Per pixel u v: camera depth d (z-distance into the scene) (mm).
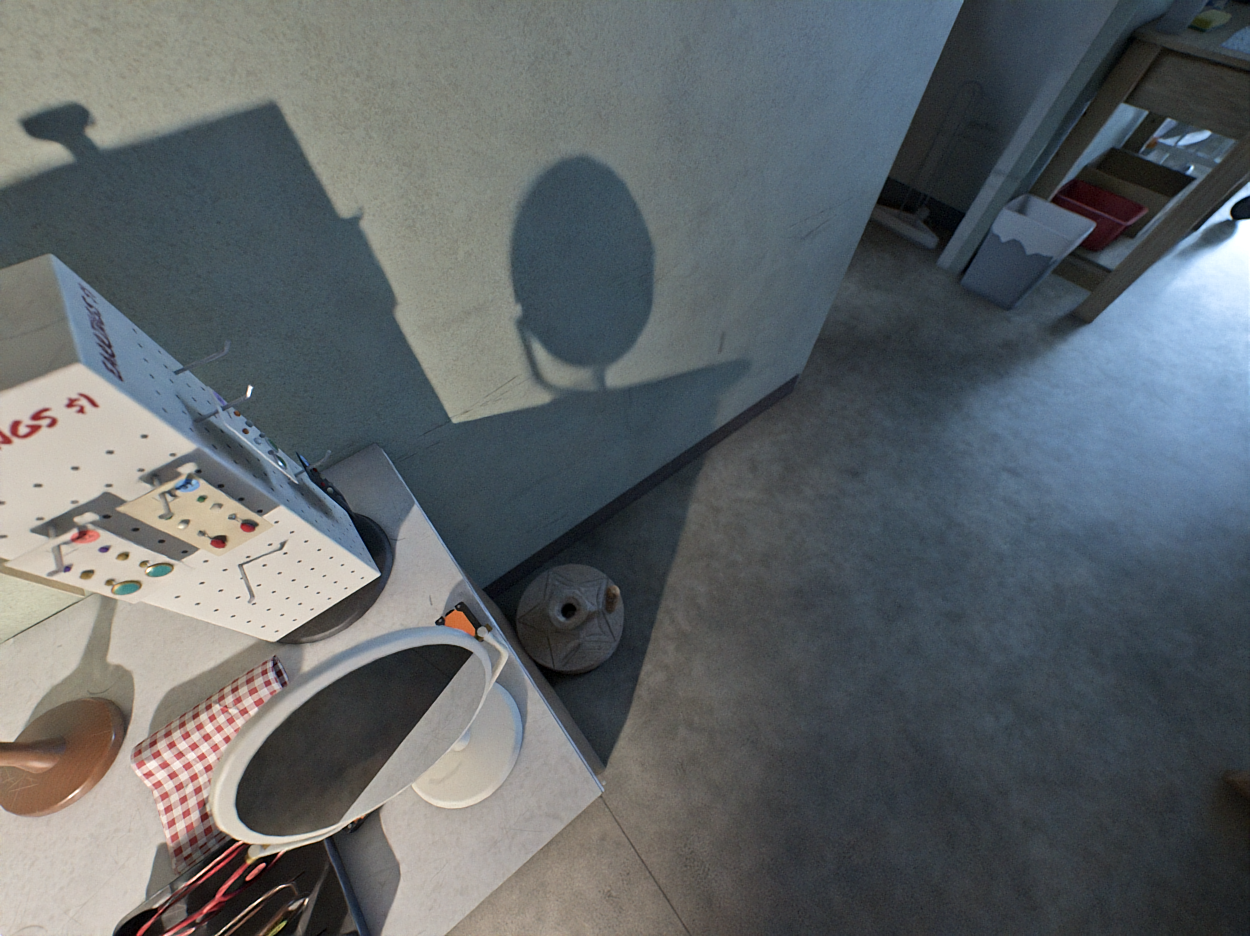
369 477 758
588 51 583
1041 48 1856
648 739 1310
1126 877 1145
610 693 1371
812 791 1243
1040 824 1200
